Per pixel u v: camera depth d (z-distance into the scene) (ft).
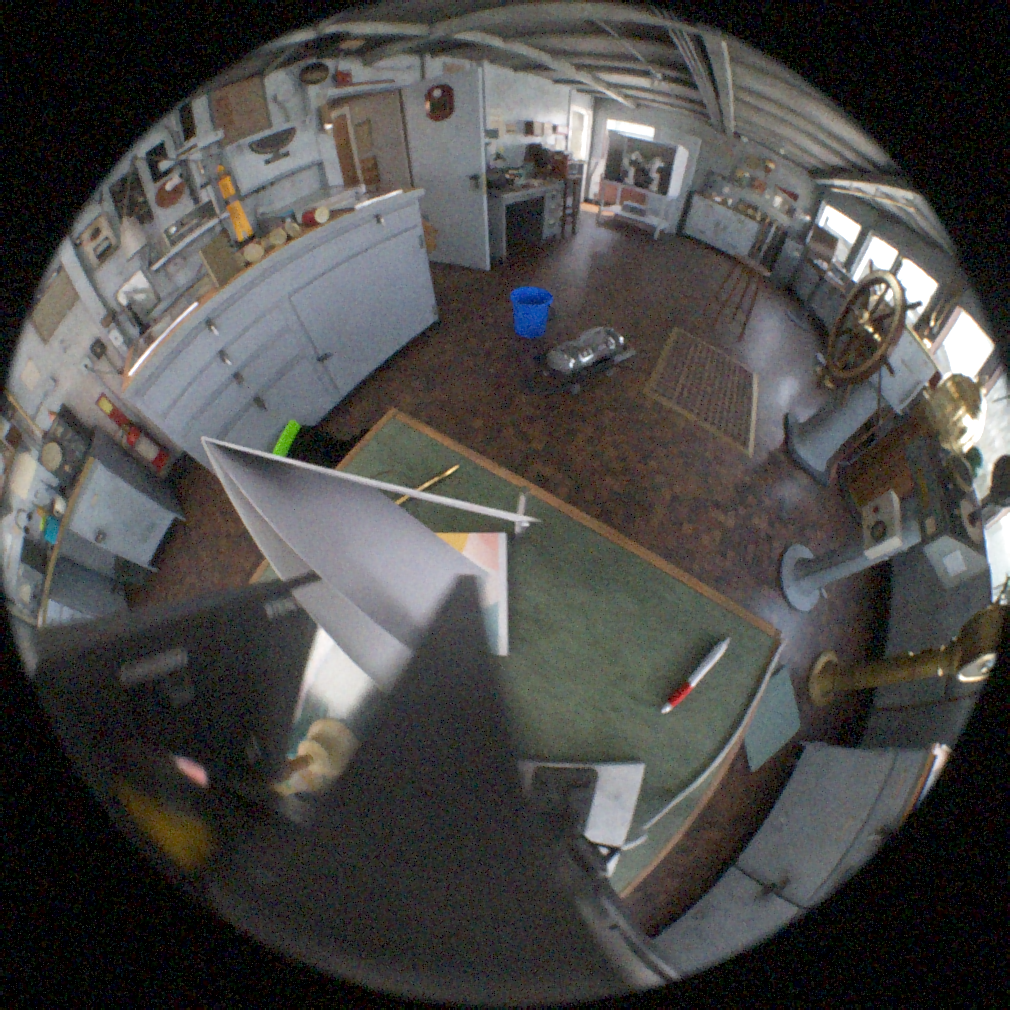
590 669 1.075
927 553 1.036
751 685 0.973
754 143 4.404
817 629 3.346
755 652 1.040
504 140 6.439
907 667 1.151
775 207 6.888
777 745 2.530
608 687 1.039
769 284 9.725
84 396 1.662
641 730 0.947
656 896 1.499
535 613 1.179
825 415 4.010
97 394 1.990
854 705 2.447
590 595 1.206
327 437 4.410
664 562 1.258
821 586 3.481
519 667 1.087
